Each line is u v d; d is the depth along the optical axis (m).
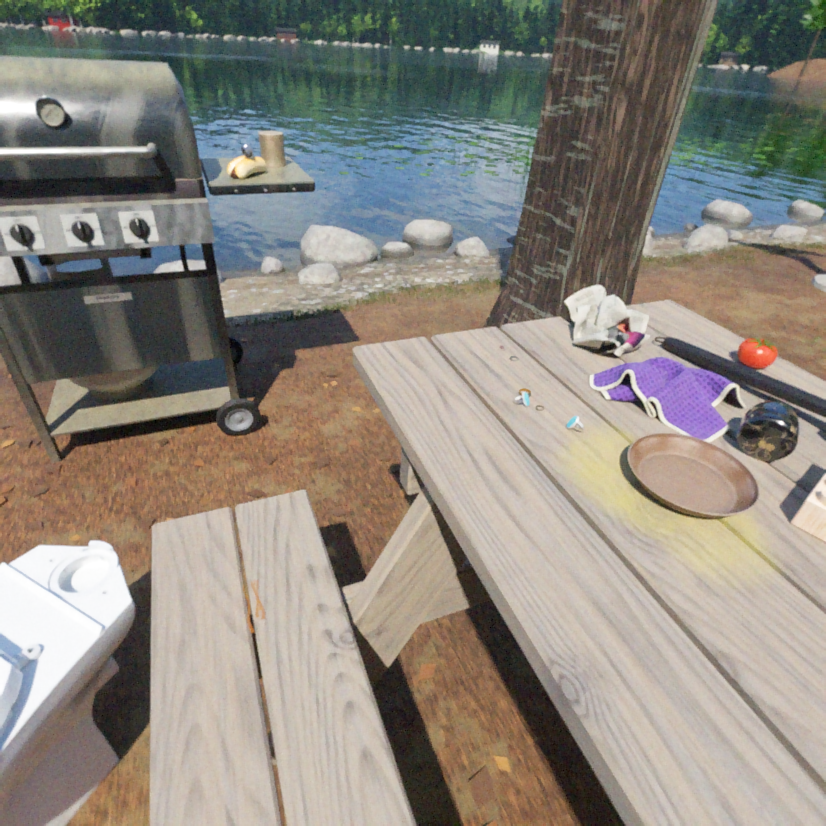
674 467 0.659
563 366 0.870
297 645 0.770
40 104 1.191
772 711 0.423
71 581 0.929
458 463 0.655
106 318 1.500
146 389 1.856
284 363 2.266
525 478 0.637
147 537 1.454
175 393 1.847
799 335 2.756
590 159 1.887
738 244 4.559
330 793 0.621
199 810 0.601
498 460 0.663
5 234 1.248
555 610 0.488
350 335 2.512
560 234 2.096
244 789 0.620
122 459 1.712
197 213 1.384
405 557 0.797
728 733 0.406
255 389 2.089
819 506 0.564
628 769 0.382
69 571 0.938
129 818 0.935
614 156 1.892
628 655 0.455
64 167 1.266
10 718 0.704
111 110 1.260
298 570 0.879
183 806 0.604
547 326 0.994
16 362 1.475
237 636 0.777
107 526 1.479
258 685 0.724
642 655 0.456
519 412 0.753
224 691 0.711
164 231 1.369
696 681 0.439
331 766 0.644
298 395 2.068
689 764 0.387
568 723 0.432
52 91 1.214
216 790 0.618
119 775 0.988
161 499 1.574
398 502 1.611
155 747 0.652
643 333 0.904
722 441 0.718
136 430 1.839
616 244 2.096
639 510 0.602
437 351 0.898
